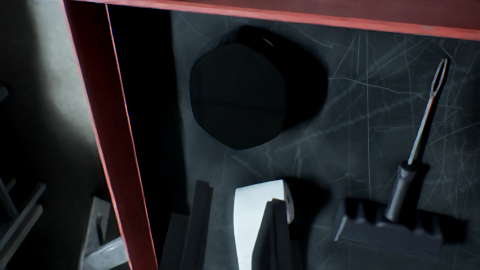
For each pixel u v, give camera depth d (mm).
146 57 244
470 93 213
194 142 276
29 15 1223
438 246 256
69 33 198
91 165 1575
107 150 249
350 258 313
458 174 245
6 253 1581
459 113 221
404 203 268
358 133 243
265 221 133
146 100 264
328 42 213
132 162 292
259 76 210
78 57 206
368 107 231
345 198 277
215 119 233
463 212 261
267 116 224
